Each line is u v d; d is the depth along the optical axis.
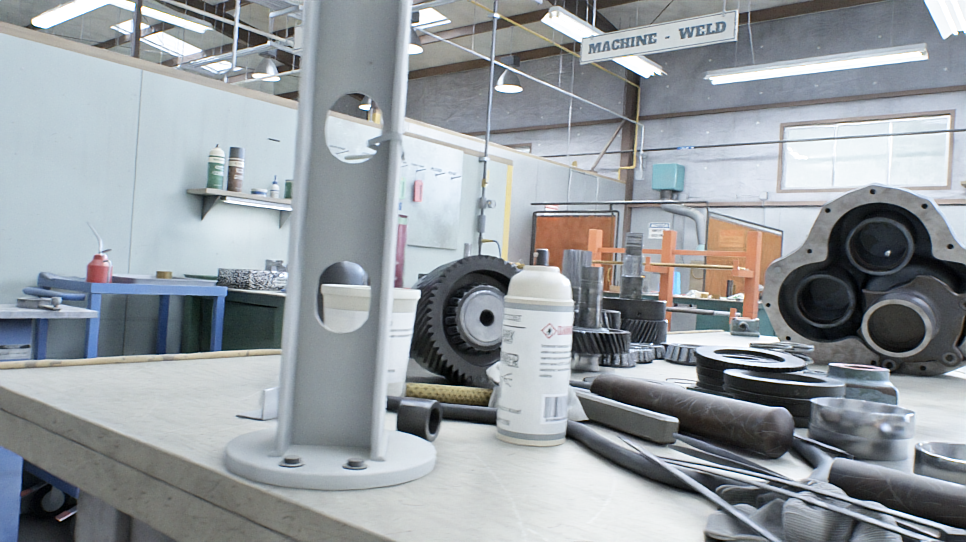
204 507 0.546
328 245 0.587
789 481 0.489
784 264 1.677
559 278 0.695
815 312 1.722
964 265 1.531
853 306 1.630
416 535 0.432
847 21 9.974
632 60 9.126
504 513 0.482
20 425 0.771
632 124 11.898
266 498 0.499
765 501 0.492
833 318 1.683
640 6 10.792
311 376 0.585
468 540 0.429
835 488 0.467
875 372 0.954
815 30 10.228
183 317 3.141
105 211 2.873
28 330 2.077
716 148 11.038
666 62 11.643
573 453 0.663
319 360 0.586
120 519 0.849
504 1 11.269
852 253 1.614
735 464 0.586
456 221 4.451
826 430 0.739
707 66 11.200
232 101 3.276
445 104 14.560
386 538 0.426
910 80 9.468
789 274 1.698
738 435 0.706
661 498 0.539
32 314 2.005
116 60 2.881
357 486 0.514
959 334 1.495
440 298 0.974
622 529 0.466
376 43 0.591
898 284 1.593
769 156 10.546
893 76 9.595
